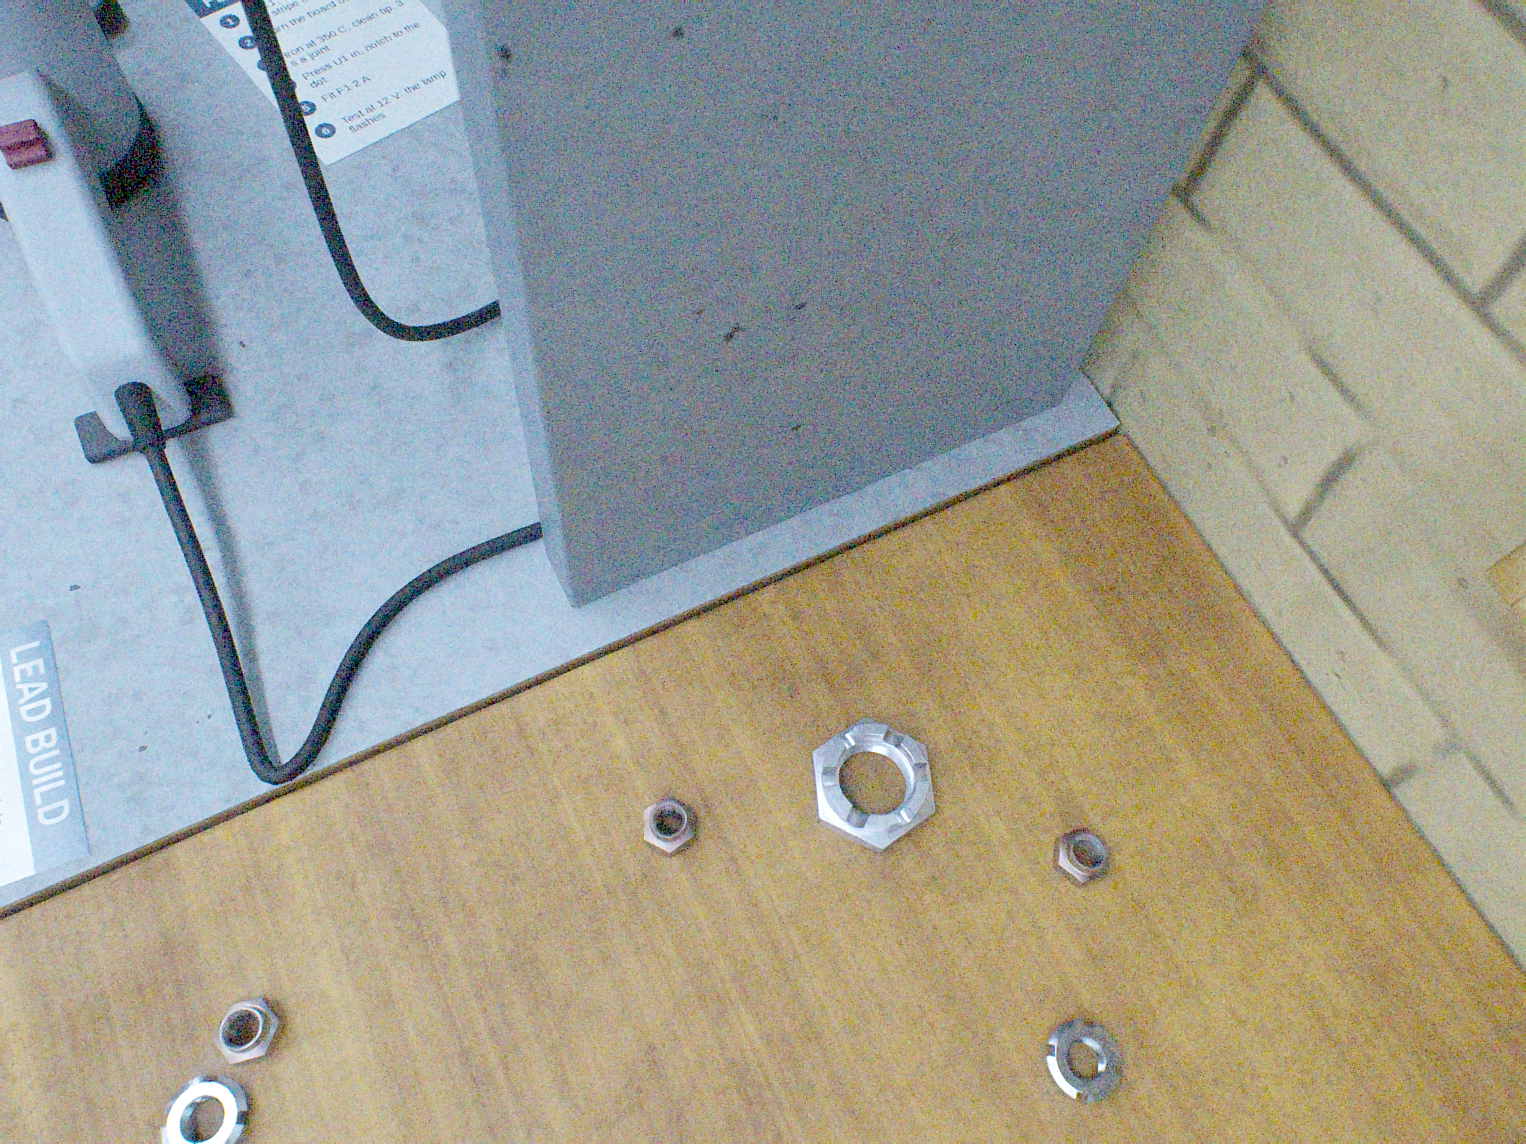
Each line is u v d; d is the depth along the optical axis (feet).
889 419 1.693
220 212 2.003
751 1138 1.449
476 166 1.079
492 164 1.008
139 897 1.526
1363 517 1.552
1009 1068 1.501
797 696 1.695
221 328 1.904
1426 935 1.608
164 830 1.563
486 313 1.916
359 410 1.855
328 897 1.538
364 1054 1.463
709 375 1.382
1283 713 1.732
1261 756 1.701
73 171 1.724
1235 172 1.528
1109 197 1.471
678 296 1.232
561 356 1.225
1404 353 1.400
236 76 2.134
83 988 1.477
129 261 1.798
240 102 2.109
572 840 1.588
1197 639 1.774
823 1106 1.469
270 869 1.549
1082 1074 1.504
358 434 1.836
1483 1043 1.554
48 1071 1.437
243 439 1.819
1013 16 1.122
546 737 1.646
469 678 1.676
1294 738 1.716
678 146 1.056
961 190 1.312
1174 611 1.792
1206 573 1.823
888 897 1.581
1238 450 1.716
